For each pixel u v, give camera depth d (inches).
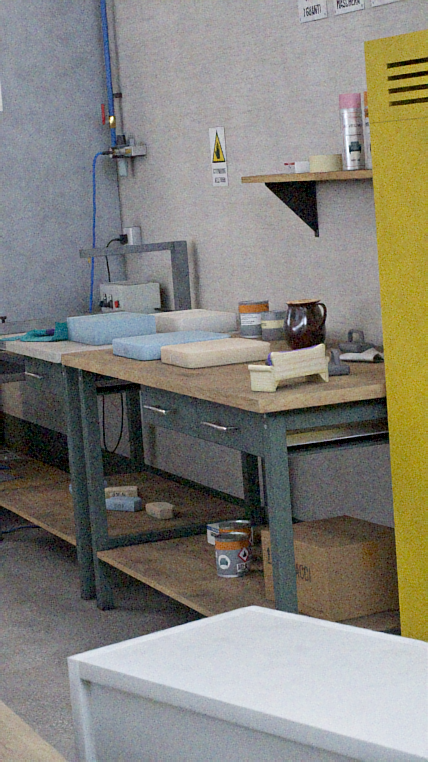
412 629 177.50
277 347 220.05
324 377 182.95
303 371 180.81
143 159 282.94
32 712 191.33
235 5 243.40
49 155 290.04
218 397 183.36
